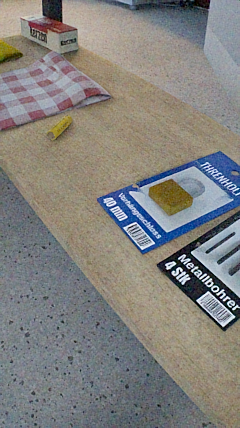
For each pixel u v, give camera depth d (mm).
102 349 502
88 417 431
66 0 1955
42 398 446
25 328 519
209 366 277
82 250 358
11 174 445
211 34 1212
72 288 574
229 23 1004
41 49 747
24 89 590
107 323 532
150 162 462
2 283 573
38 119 530
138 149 481
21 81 612
